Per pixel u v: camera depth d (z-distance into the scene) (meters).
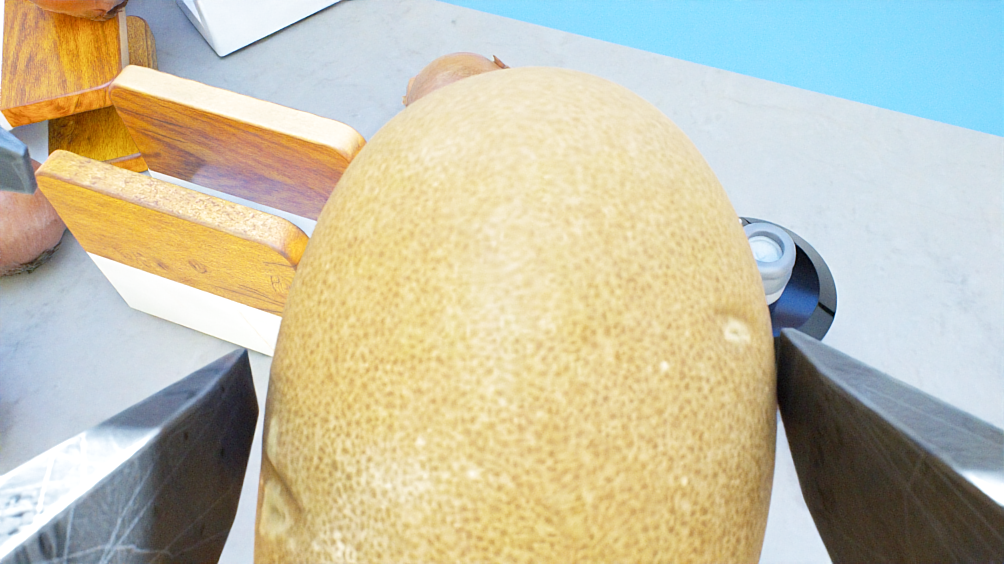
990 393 0.459
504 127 0.100
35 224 0.476
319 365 0.099
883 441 0.084
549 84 0.105
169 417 0.092
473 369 0.091
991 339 0.476
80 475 0.080
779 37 0.610
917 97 0.576
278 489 0.105
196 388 0.100
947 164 0.543
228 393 0.105
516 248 0.093
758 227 0.320
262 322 0.437
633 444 0.091
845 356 0.100
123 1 0.525
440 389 0.091
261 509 0.109
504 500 0.089
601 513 0.090
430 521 0.090
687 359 0.095
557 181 0.096
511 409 0.090
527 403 0.090
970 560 0.073
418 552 0.090
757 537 0.103
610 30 0.617
